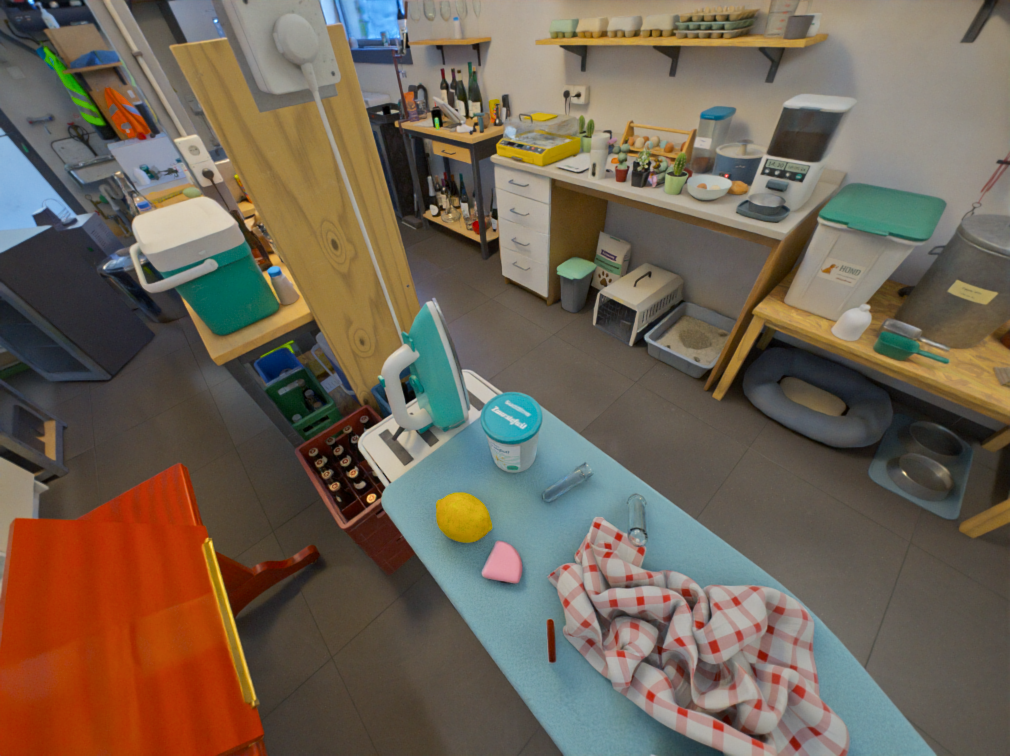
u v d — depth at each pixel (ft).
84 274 7.293
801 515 4.806
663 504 2.080
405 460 2.470
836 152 4.916
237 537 5.179
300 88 1.354
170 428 6.704
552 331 7.789
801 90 4.849
